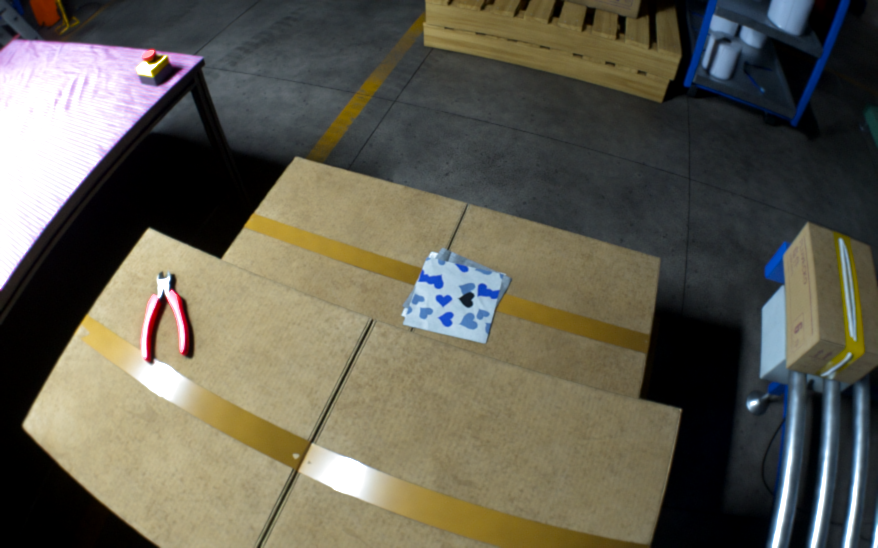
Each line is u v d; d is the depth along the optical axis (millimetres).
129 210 1528
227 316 782
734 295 1523
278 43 2562
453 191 1850
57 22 3245
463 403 689
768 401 1263
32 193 916
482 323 1059
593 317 1060
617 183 1861
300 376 718
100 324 763
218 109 2215
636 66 2096
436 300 1097
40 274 1358
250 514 580
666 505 1109
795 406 611
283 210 1273
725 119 2122
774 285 1534
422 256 1175
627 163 1929
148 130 1108
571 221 1750
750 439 1194
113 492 575
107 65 1238
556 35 2144
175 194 1566
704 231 1703
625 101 2185
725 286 1549
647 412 661
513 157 1955
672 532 1054
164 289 803
